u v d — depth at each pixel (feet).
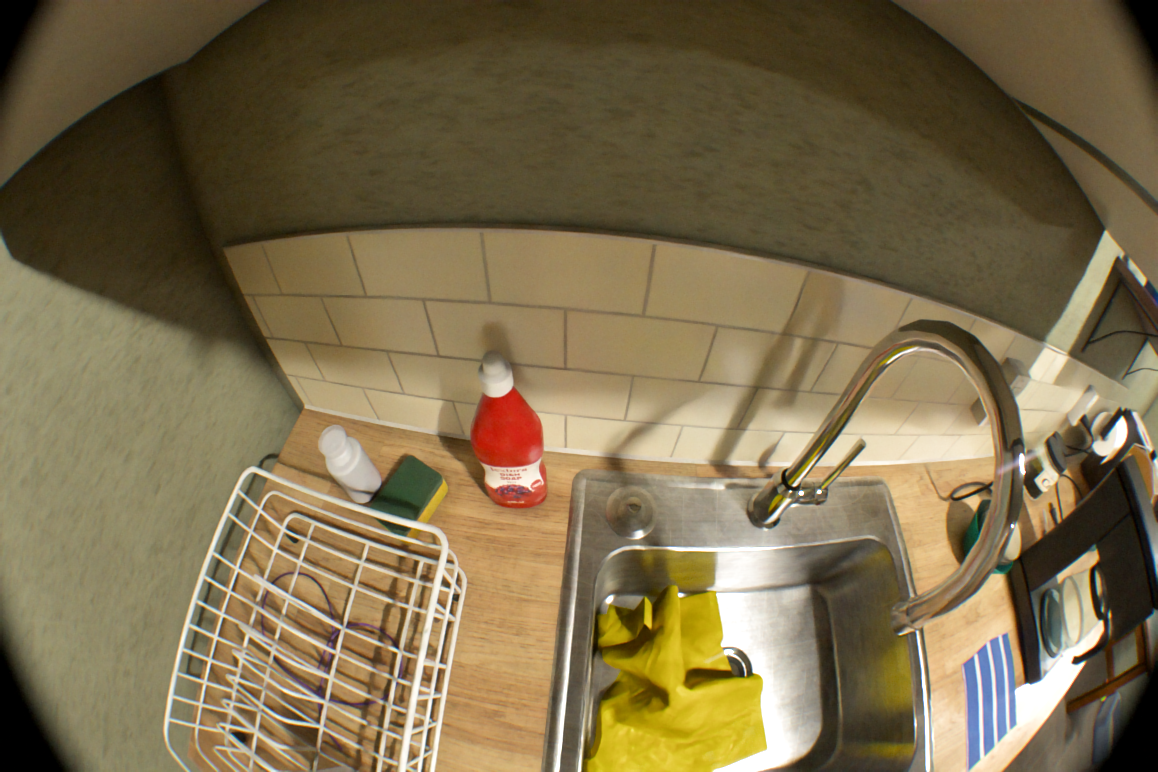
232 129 0.729
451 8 0.602
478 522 1.409
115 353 0.574
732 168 0.821
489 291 1.119
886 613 1.140
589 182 0.895
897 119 0.615
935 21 0.345
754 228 0.921
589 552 1.345
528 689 0.991
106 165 0.374
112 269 0.520
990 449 1.495
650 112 0.759
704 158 0.816
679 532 1.403
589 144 0.828
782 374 1.232
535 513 1.454
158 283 0.776
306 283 1.140
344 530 1.305
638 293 1.077
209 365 1.122
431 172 0.894
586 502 1.489
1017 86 0.284
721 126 0.755
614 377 1.320
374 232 0.991
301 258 1.064
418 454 1.599
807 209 0.853
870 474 1.553
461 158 0.867
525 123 0.801
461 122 0.801
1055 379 0.981
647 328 1.160
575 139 0.822
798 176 0.799
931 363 1.098
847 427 1.407
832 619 1.513
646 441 1.564
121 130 0.392
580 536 1.388
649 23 0.616
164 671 0.498
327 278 1.121
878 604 1.216
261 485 1.471
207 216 0.947
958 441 1.442
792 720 1.179
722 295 1.047
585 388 1.373
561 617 1.167
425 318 1.214
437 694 0.838
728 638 1.537
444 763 0.766
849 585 1.471
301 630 0.975
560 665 1.048
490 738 0.856
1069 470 1.244
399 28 0.623
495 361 0.982
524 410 1.126
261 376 1.497
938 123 0.570
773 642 1.492
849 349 1.117
